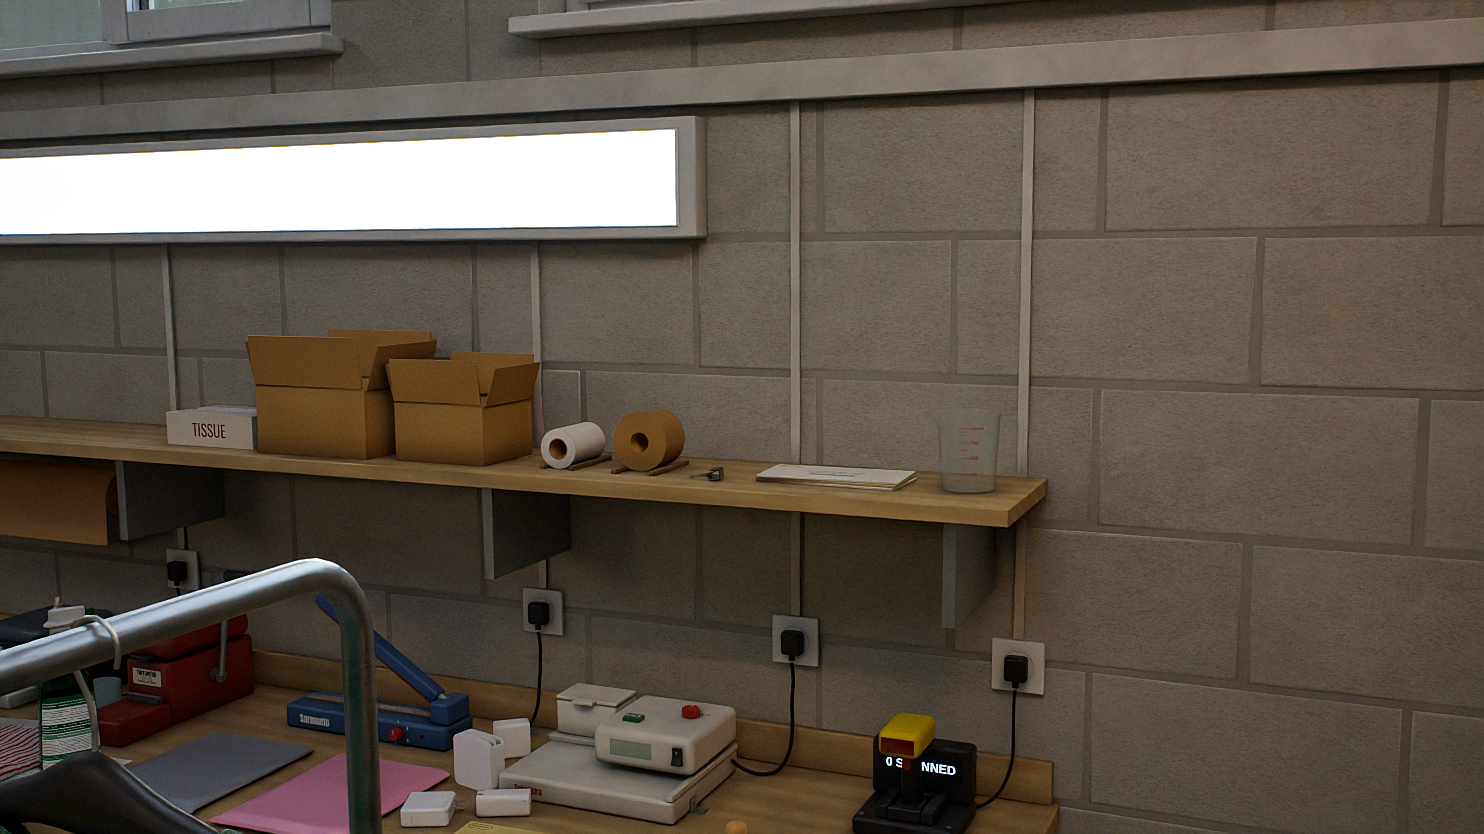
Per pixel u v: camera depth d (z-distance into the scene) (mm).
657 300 2371
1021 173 2097
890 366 2217
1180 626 2082
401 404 2332
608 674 2501
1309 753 2030
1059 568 2145
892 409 2225
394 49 2523
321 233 2577
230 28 2747
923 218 2166
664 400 2388
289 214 2596
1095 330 2080
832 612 2309
